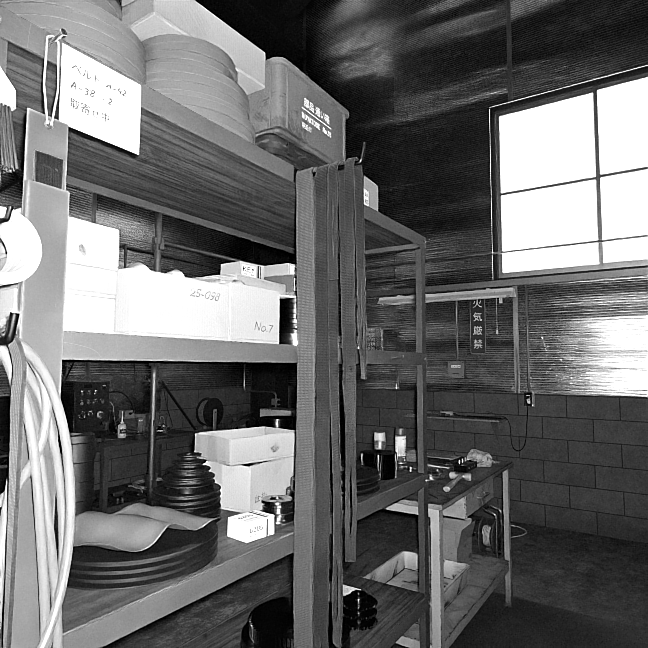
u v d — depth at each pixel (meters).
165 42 1.229
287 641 1.533
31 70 0.918
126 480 4.879
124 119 0.967
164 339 1.023
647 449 4.362
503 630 2.880
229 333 1.211
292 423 1.972
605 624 2.958
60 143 0.844
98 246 0.936
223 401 5.982
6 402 4.026
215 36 1.319
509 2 5.258
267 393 6.384
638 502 4.371
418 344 2.167
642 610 3.133
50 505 0.771
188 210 1.733
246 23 5.780
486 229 5.223
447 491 2.458
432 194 5.566
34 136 0.809
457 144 5.452
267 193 1.558
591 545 4.264
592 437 4.587
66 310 0.879
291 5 6.555
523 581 3.538
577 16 4.898
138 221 5.108
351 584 2.164
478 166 5.313
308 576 1.289
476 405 5.157
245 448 1.570
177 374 5.436
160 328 1.040
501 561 3.192
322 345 1.309
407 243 2.181
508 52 5.228
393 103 5.900
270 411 5.799
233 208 1.708
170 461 5.315
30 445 0.719
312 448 1.310
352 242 1.289
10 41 0.803
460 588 2.741
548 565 3.826
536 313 4.910
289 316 1.495
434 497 2.353
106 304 0.940
